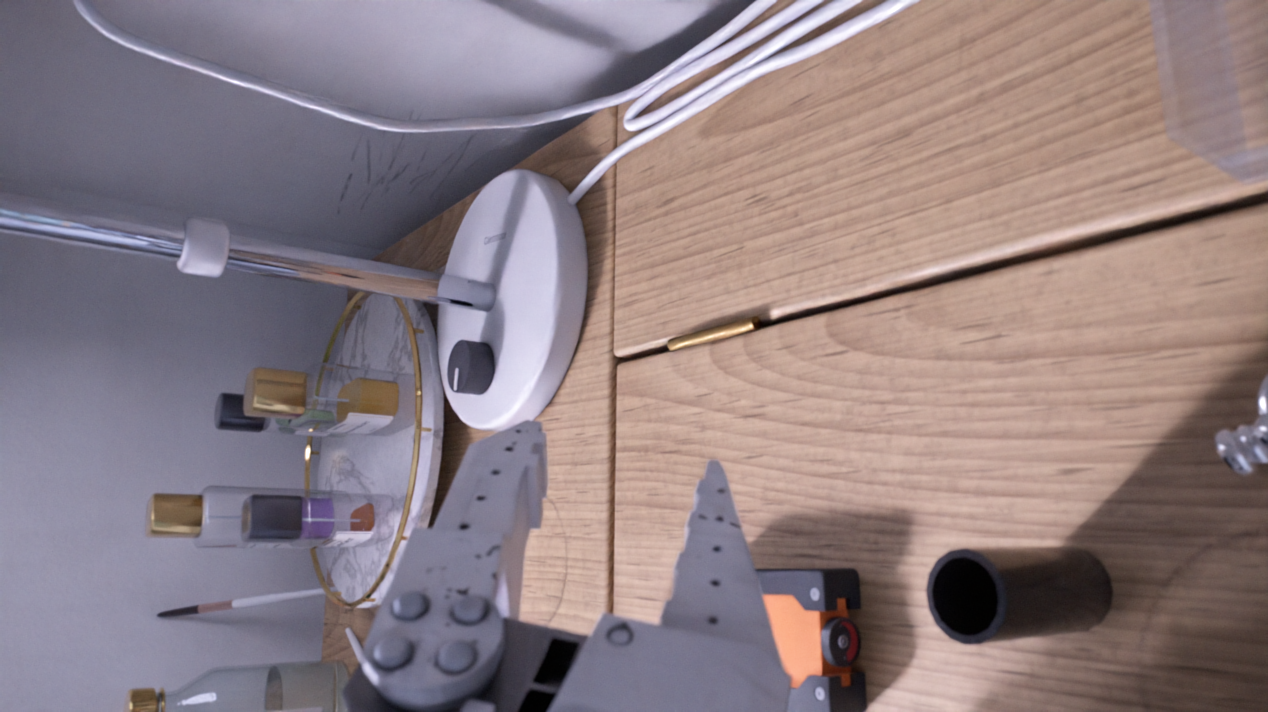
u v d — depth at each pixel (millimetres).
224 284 726
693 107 379
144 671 650
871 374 292
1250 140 209
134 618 651
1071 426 236
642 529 378
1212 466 207
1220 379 208
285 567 721
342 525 615
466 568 156
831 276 311
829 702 267
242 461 714
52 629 620
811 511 305
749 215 349
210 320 716
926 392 274
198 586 681
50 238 361
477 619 146
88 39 460
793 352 321
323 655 673
